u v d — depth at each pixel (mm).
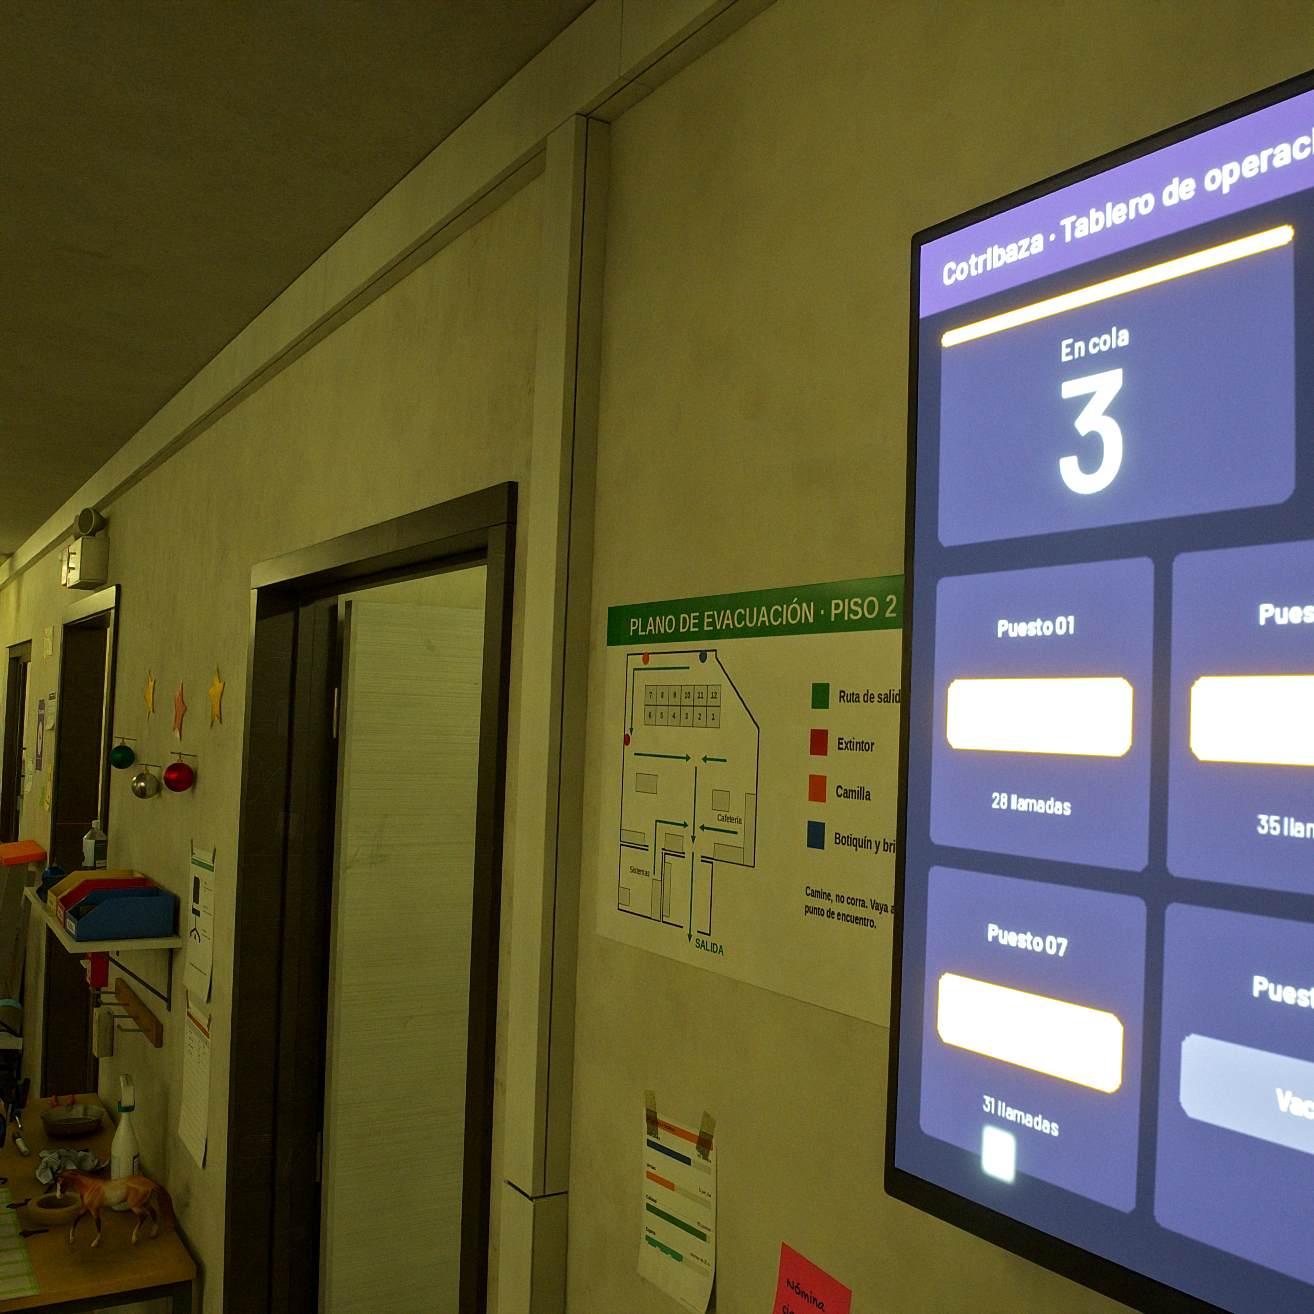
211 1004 2301
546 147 1221
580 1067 1142
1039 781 622
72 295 2054
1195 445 557
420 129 1433
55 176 1578
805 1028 880
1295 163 521
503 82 1318
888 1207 800
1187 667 555
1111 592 592
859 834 842
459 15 1189
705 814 995
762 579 953
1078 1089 590
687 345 1059
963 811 663
